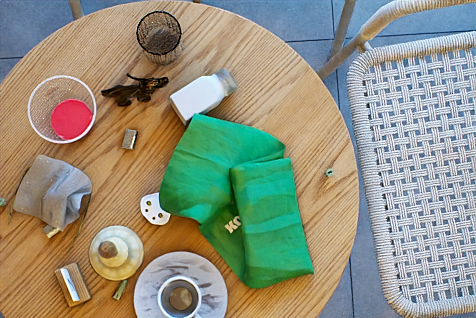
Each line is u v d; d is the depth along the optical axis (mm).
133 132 1875
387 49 2194
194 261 1852
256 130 1870
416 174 2192
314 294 1861
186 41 1899
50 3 2663
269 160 1854
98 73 1894
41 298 1861
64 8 2662
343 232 1870
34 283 1863
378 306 2600
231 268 1863
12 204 1866
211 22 1902
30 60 1896
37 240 1870
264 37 1899
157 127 1886
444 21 2659
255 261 1821
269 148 1875
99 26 1901
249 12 2661
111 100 1890
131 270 1855
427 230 2177
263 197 1821
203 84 1846
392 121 2196
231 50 1897
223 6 2662
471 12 2661
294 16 2660
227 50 1897
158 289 1856
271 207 1827
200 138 1832
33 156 1882
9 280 1864
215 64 1895
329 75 2648
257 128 1886
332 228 1871
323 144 1883
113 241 1813
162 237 1870
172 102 1849
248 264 1823
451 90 2202
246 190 1813
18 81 1893
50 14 2661
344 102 2642
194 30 1901
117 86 1852
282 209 1837
